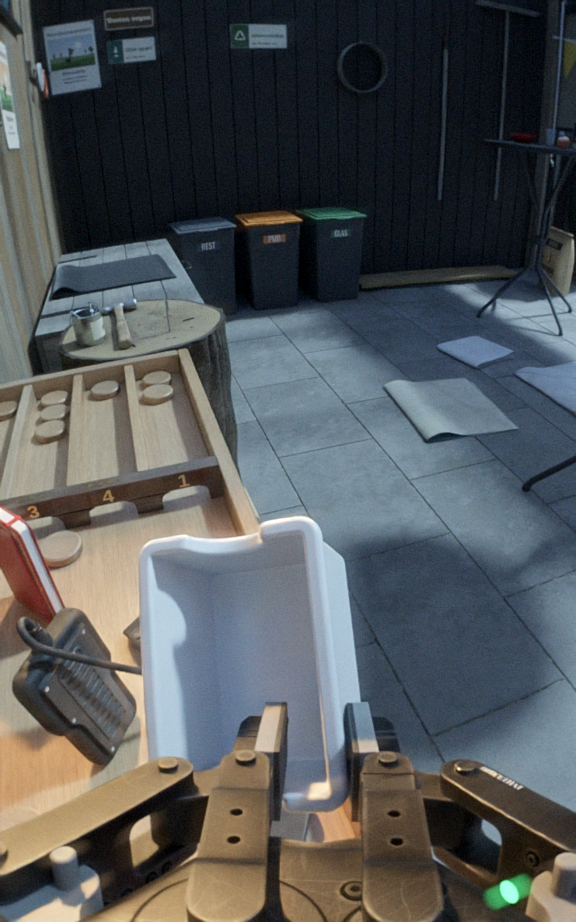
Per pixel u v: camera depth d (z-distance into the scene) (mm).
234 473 657
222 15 2725
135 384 894
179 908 72
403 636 1379
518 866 90
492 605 1446
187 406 879
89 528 636
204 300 3307
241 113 3114
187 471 645
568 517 1733
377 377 2622
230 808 95
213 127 3115
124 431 821
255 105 3110
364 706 160
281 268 3341
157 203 3281
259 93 3071
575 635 1337
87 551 603
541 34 3268
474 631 1377
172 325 1334
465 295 3708
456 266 4212
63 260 2525
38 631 333
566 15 3088
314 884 79
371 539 1693
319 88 3153
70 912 74
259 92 3068
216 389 1364
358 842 93
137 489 636
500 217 4076
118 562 589
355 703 162
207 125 3096
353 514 1794
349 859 86
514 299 3654
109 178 3095
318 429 2238
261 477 1978
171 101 2946
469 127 3576
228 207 3440
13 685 318
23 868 77
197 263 3154
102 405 894
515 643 1334
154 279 2050
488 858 105
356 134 3399
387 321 3262
